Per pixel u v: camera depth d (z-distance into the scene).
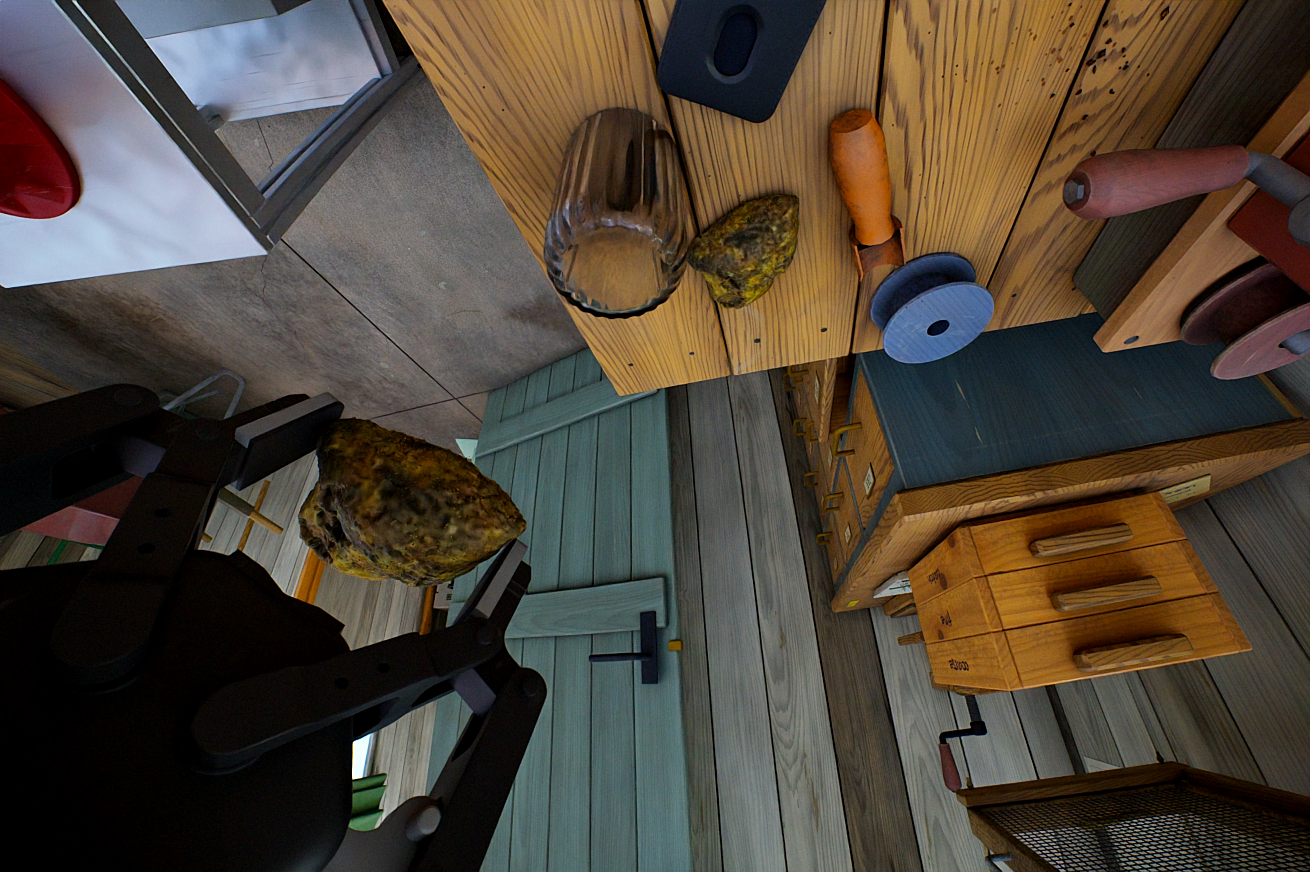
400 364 1.501
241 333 1.288
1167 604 0.301
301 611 0.085
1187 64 0.179
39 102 0.268
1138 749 0.572
